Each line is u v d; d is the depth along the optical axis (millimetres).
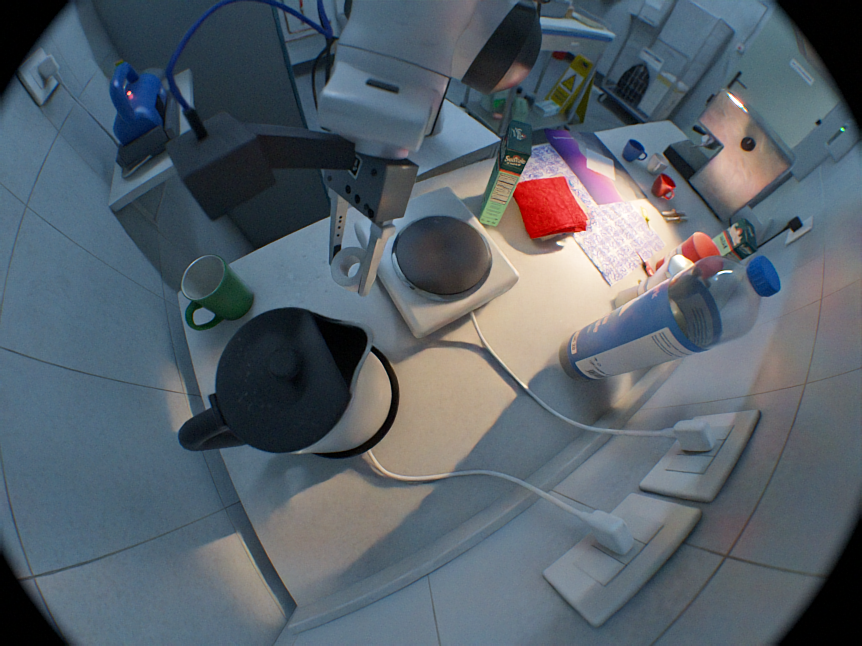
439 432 397
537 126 1830
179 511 251
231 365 195
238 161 122
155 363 344
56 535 94
